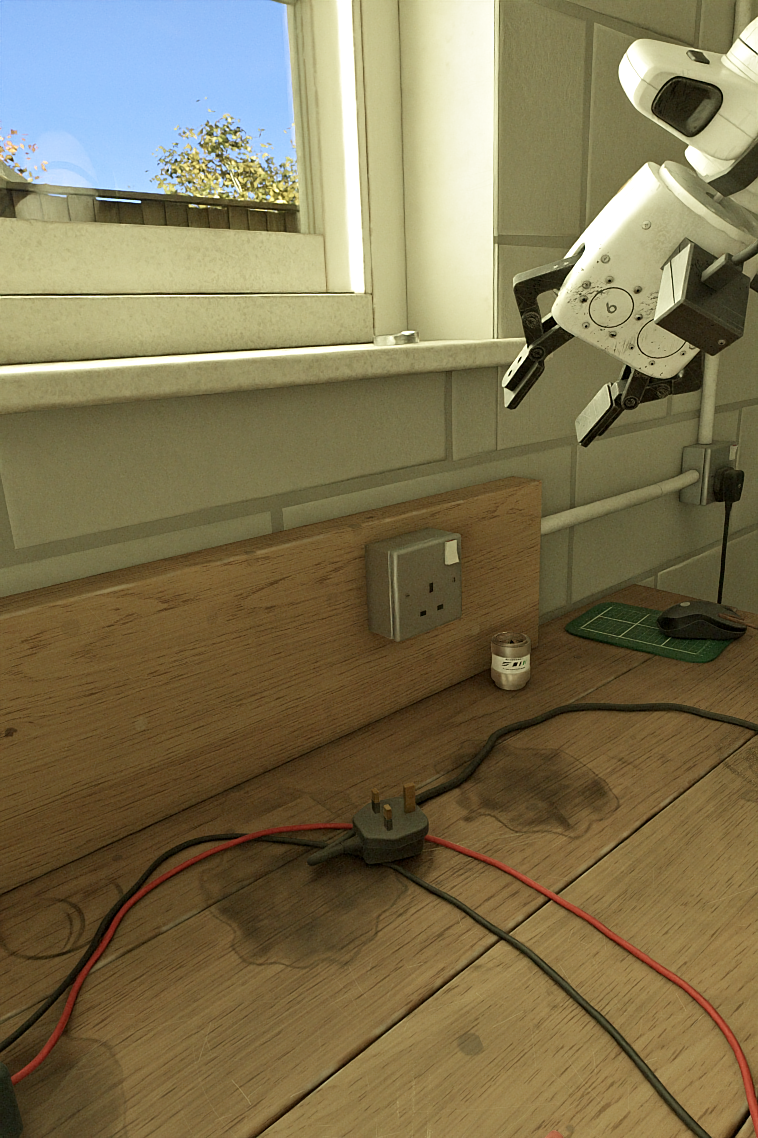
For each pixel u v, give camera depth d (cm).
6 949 49.1
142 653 57.1
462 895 52.0
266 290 81.1
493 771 66.2
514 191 79.6
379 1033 42.3
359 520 70.6
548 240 84.9
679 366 50.2
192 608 59.1
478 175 79.6
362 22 79.5
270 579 63.4
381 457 75.1
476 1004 43.6
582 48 81.9
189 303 73.5
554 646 91.1
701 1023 41.9
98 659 54.9
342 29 80.0
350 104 81.7
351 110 81.8
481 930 48.9
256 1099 38.7
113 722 56.7
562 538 98.2
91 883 54.7
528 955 46.4
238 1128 37.4
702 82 38.2
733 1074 39.0
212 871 55.4
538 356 51.6
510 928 49.2
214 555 61.4
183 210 322.0
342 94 82.2
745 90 37.9
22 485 53.7
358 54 79.9
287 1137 36.9
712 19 96.2
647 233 44.3
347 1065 40.4
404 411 75.9
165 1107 38.5
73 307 66.6
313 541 65.5
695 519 121.3
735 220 43.5
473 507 78.3
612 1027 41.3
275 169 2194.5
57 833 55.6
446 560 70.4
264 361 59.2
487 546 81.0
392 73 83.2
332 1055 40.9
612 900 51.0
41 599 52.7
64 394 49.9
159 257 72.9
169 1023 43.2
